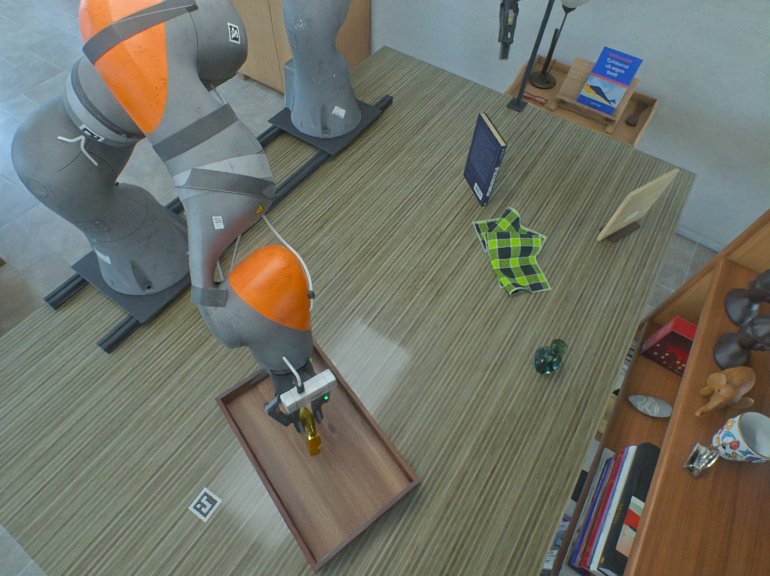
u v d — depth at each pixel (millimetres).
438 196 1365
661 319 1288
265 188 615
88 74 632
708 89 1900
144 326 1081
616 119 1894
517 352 1086
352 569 826
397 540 855
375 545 849
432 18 2389
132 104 538
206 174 570
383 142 1492
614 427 1133
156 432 946
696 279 1127
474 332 1112
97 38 496
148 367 1024
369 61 1757
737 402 774
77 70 640
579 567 886
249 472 911
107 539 835
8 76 2973
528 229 1305
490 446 960
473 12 2242
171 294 1092
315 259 1214
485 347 1090
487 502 899
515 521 882
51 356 1029
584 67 1921
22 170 770
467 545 856
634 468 894
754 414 743
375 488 887
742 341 840
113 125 675
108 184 854
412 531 865
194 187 572
